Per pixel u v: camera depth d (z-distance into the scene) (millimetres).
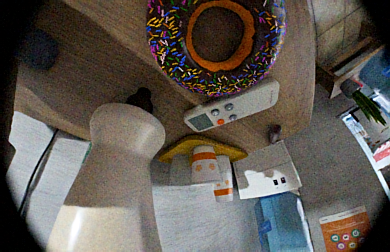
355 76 431
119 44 69
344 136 571
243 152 296
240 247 335
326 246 327
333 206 454
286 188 335
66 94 92
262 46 57
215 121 149
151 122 70
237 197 522
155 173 305
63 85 81
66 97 95
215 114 131
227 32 73
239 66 74
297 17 55
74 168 155
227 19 64
